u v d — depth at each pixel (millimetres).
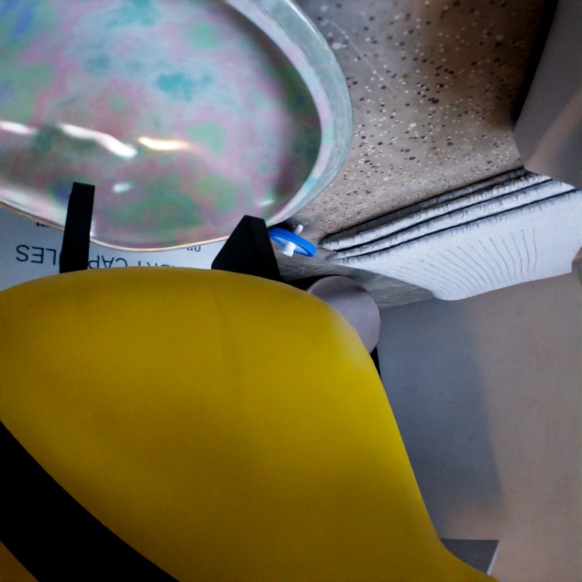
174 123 112
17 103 77
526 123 117
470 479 578
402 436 681
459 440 606
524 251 290
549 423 505
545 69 88
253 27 73
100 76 87
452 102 123
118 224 117
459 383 623
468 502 571
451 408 626
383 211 227
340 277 380
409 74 108
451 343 643
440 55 99
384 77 110
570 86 78
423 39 92
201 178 126
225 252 81
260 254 70
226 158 123
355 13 83
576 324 498
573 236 248
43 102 83
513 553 490
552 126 97
